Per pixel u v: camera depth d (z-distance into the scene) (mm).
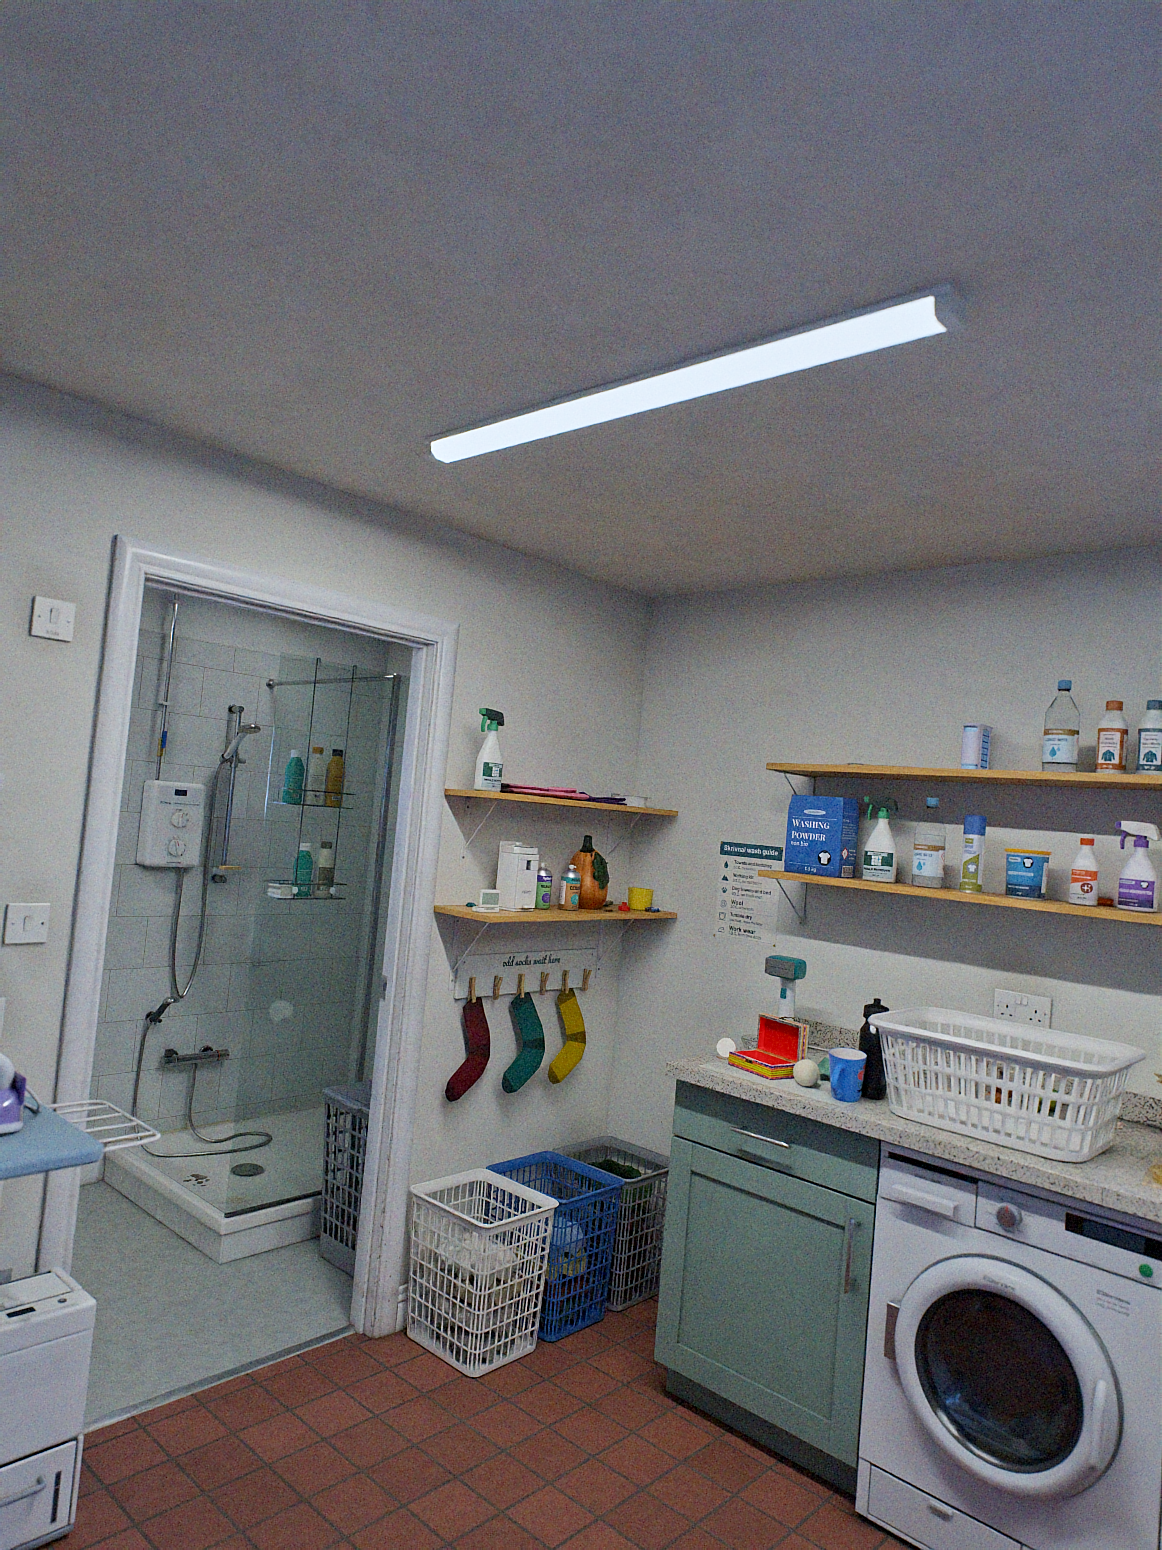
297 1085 4490
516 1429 2540
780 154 1236
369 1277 2938
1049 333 1604
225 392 2135
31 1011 2216
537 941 3358
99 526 2288
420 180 1350
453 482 2599
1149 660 2599
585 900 3315
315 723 4498
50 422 2206
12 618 2163
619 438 2202
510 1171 3256
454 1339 2793
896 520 2597
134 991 3945
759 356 1698
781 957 2971
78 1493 2181
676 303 1611
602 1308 3124
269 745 4336
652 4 1026
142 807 3922
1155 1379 1946
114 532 2313
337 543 2746
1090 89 1089
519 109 1197
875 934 3028
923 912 2936
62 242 1587
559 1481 2356
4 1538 1955
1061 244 1369
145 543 2347
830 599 3233
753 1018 3282
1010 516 2490
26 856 2198
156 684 3970
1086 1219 2047
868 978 3031
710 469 2344
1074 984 2648
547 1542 2156
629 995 3632
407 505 2836
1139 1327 1972
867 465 2234
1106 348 1635
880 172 1254
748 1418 2600
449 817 3065
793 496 2481
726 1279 2609
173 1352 2751
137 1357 2712
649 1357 2937
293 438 2377
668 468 2361
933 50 1054
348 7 1065
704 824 3481
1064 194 1265
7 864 2171
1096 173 1221
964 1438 2144
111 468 2304
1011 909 2772
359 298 1683
